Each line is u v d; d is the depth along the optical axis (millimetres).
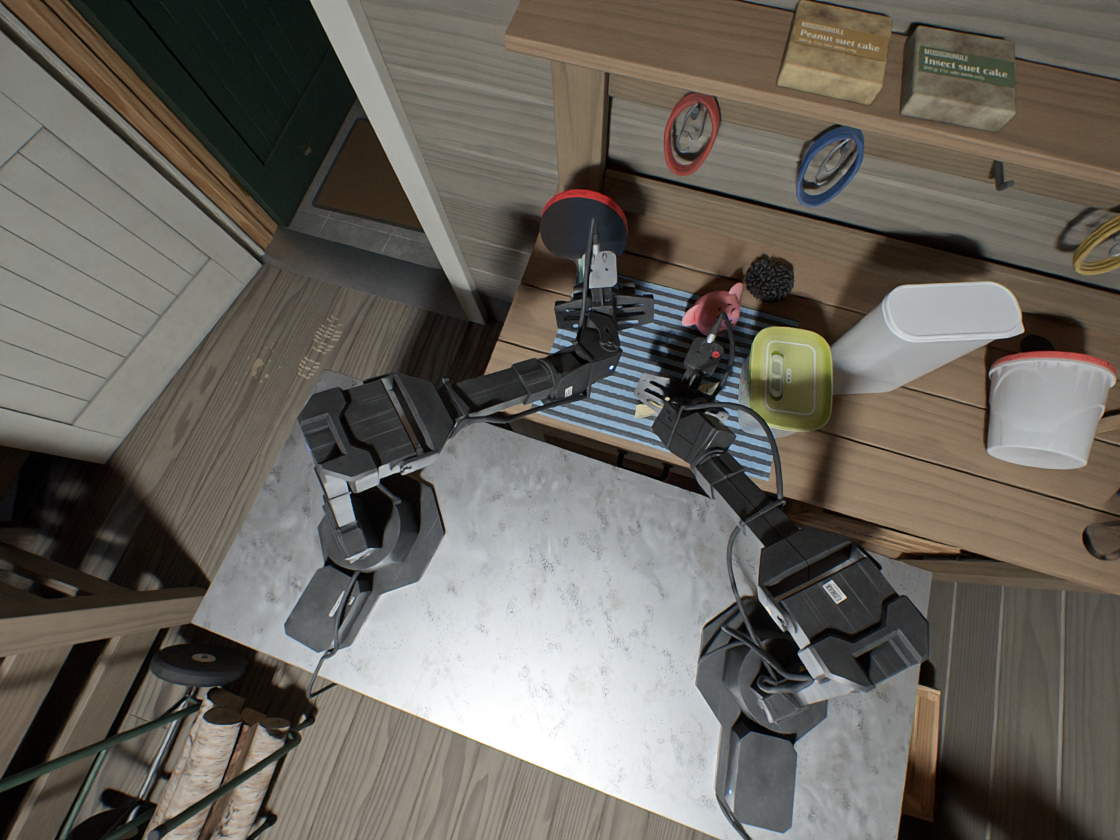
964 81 531
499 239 1353
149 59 1358
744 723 710
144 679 1542
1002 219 823
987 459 860
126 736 1155
